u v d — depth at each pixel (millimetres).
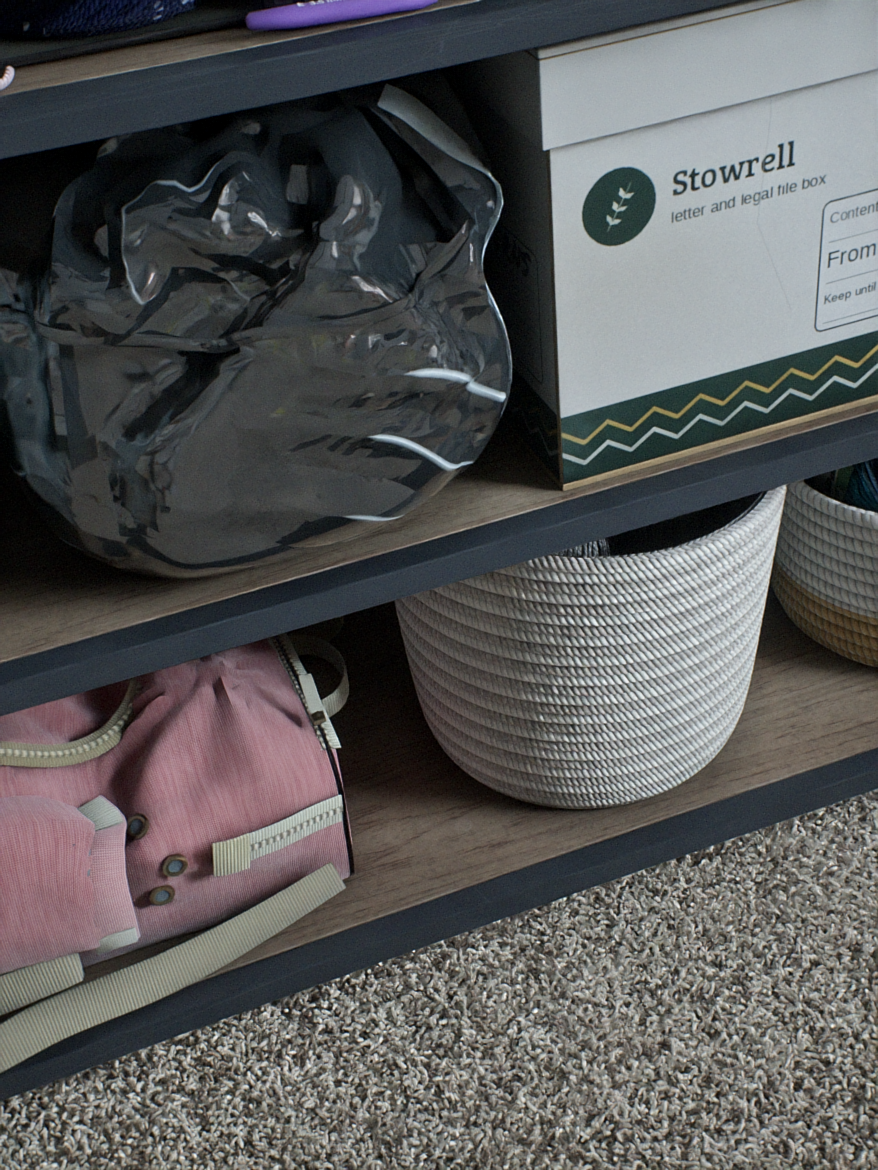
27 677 842
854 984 1084
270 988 1032
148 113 709
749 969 1102
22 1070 991
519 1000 1100
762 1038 1052
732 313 916
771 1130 1002
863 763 1143
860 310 949
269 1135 1032
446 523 924
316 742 1041
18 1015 993
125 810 1004
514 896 1071
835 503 1152
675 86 820
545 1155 999
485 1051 1066
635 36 798
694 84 823
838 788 1133
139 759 1026
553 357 895
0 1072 987
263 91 722
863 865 1168
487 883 1080
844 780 1131
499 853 1101
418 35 734
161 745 1019
